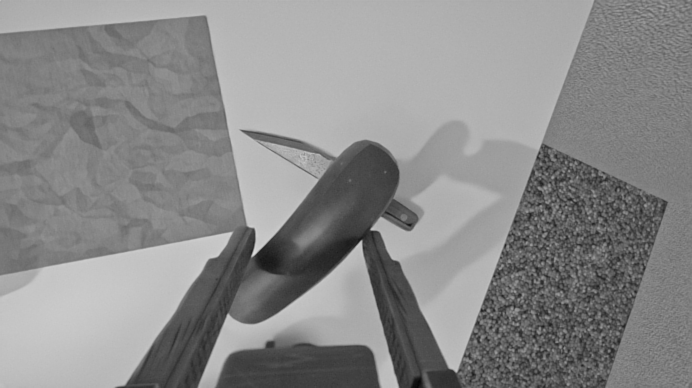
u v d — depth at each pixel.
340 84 0.335
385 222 0.344
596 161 1.249
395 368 0.097
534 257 1.276
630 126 0.929
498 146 0.363
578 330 1.310
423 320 0.104
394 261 0.139
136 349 0.307
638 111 0.848
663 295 1.253
